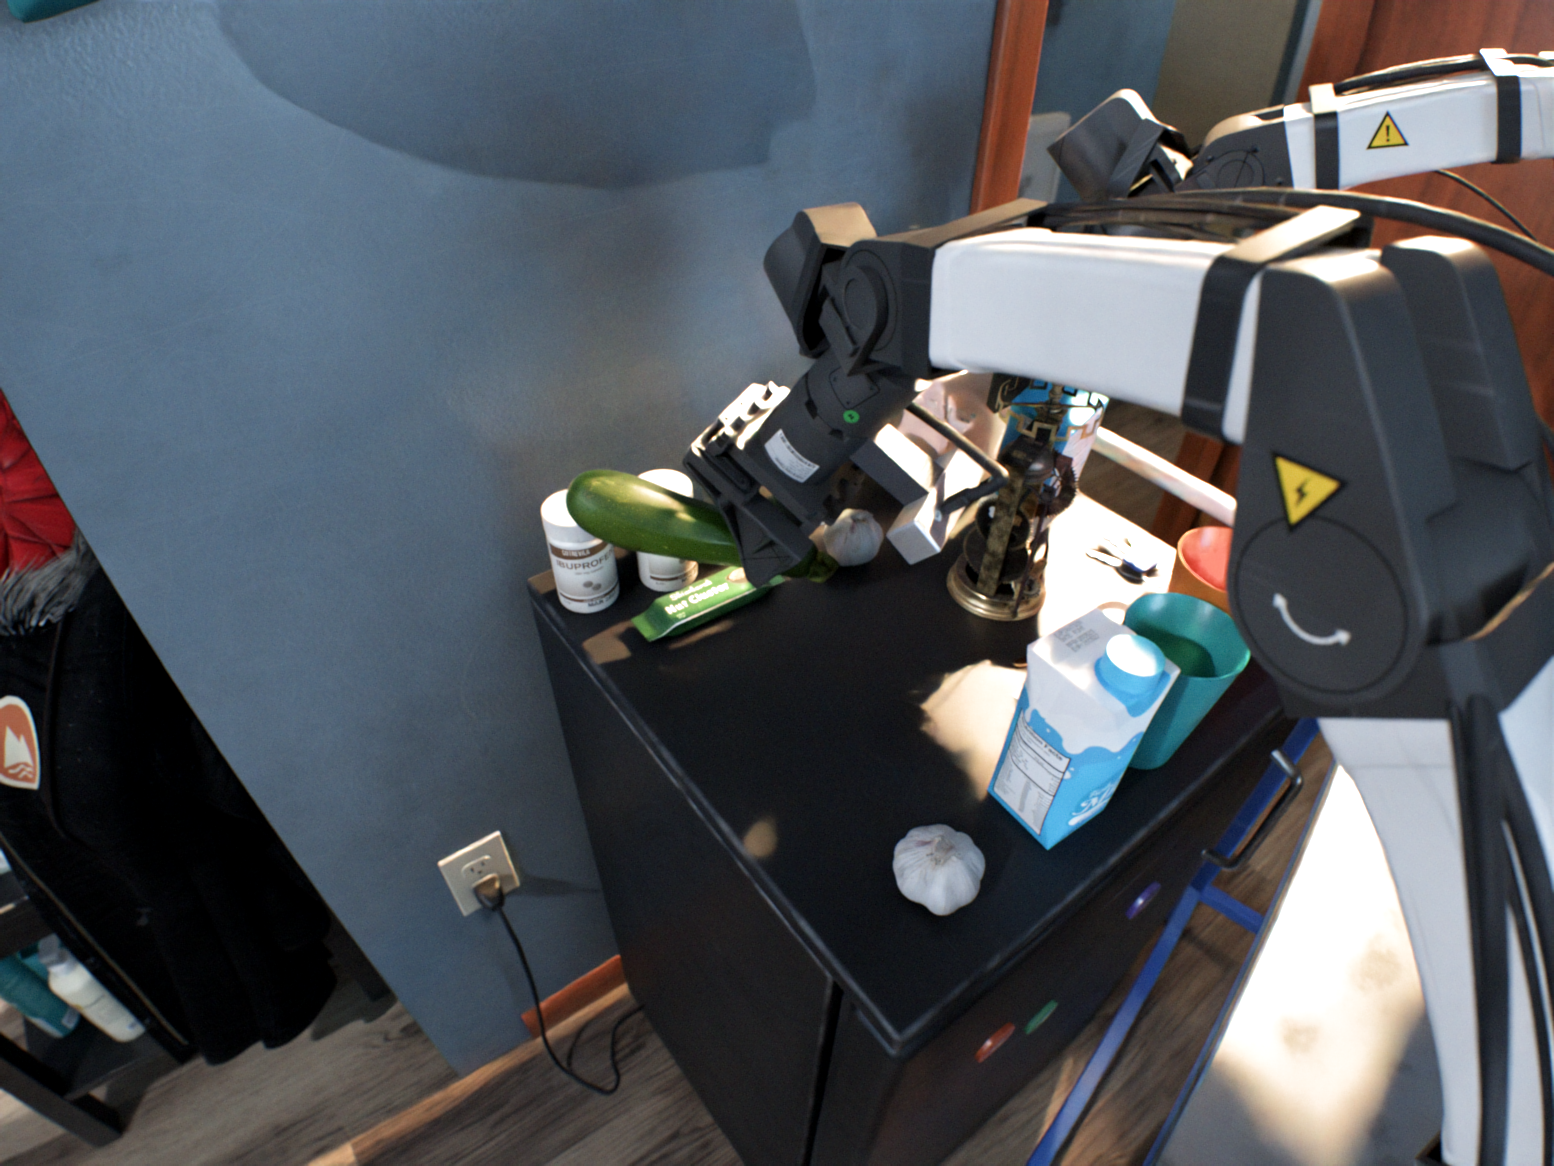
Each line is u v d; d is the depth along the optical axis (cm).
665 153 59.7
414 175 50.4
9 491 69.0
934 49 68.2
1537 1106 21.4
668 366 70.4
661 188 61.0
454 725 78.2
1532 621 21.0
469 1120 112.1
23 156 37.2
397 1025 121.8
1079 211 36.0
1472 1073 23.8
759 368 76.6
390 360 56.1
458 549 67.9
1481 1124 16.9
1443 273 22.4
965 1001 46.5
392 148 48.7
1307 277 20.4
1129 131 56.9
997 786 52.4
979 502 74.4
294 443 55.1
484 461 64.9
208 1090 112.6
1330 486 21.6
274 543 58.0
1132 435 248.5
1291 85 317.2
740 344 73.7
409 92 47.5
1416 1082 38.3
